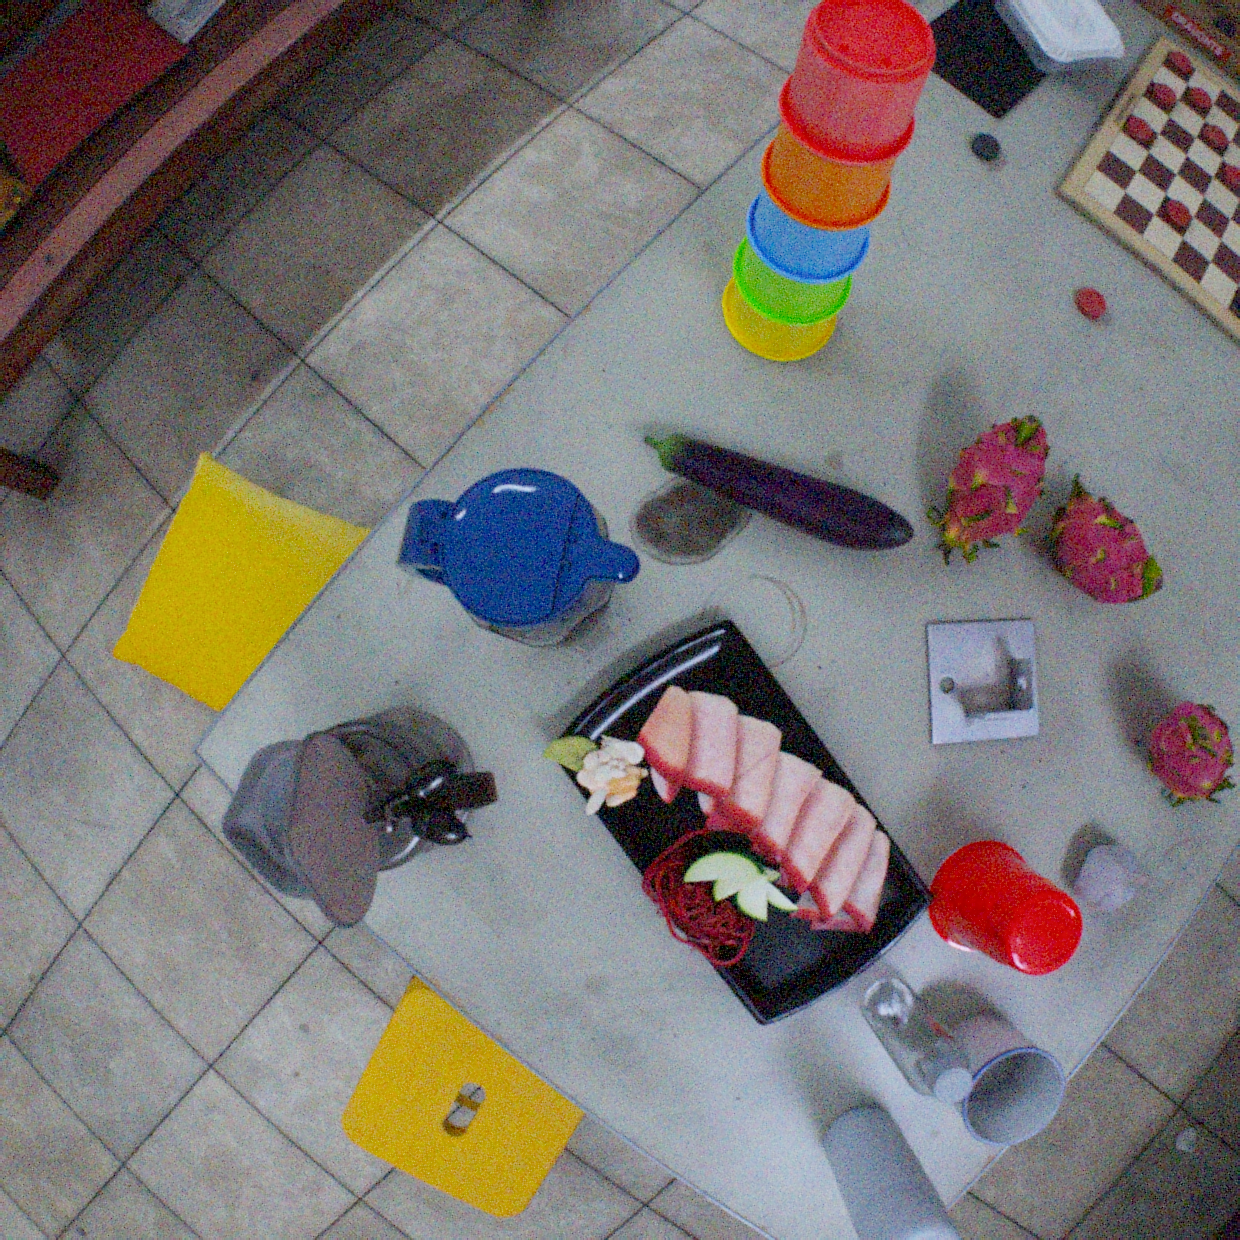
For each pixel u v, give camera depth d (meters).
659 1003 0.592
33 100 1.106
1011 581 0.631
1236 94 0.692
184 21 1.183
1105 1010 0.576
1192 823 0.596
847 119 0.361
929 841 0.604
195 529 1.283
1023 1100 0.530
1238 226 0.666
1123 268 0.670
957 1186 0.557
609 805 0.597
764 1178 0.566
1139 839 0.597
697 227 0.682
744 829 0.588
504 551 0.382
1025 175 0.686
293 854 0.301
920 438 0.650
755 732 0.604
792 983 0.581
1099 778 0.606
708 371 0.662
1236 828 0.593
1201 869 0.590
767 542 0.641
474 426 0.661
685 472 0.618
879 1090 0.574
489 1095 0.851
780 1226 0.558
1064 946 0.476
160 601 1.264
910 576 0.634
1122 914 0.588
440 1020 0.866
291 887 0.417
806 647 0.629
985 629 0.622
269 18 1.177
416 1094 0.852
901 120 0.364
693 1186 0.566
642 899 0.604
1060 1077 0.497
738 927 0.575
